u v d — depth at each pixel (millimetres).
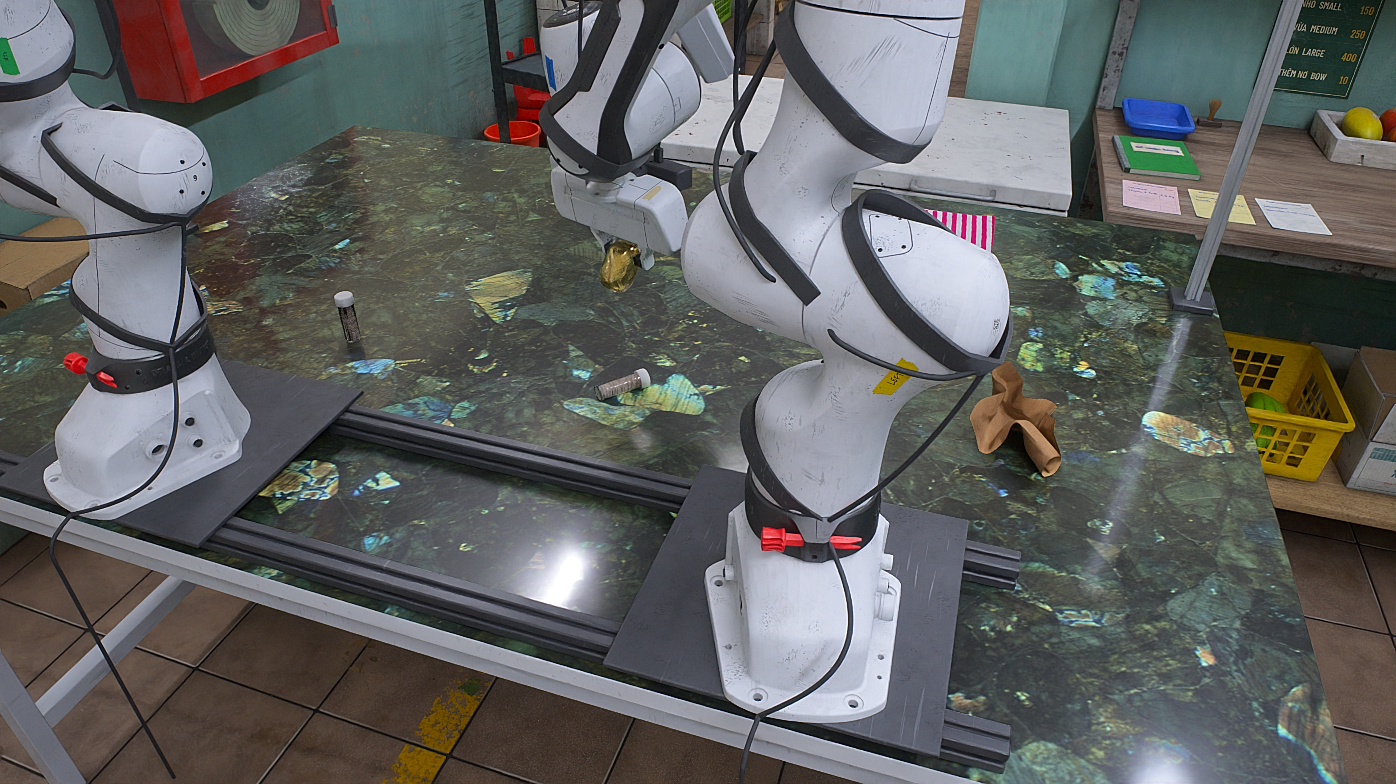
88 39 2140
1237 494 1051
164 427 981
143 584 2057
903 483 1066
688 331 1344
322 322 1360
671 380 1239
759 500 782
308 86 2890
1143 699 820
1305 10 2030
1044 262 1536
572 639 843
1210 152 2011
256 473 1017
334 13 2629
